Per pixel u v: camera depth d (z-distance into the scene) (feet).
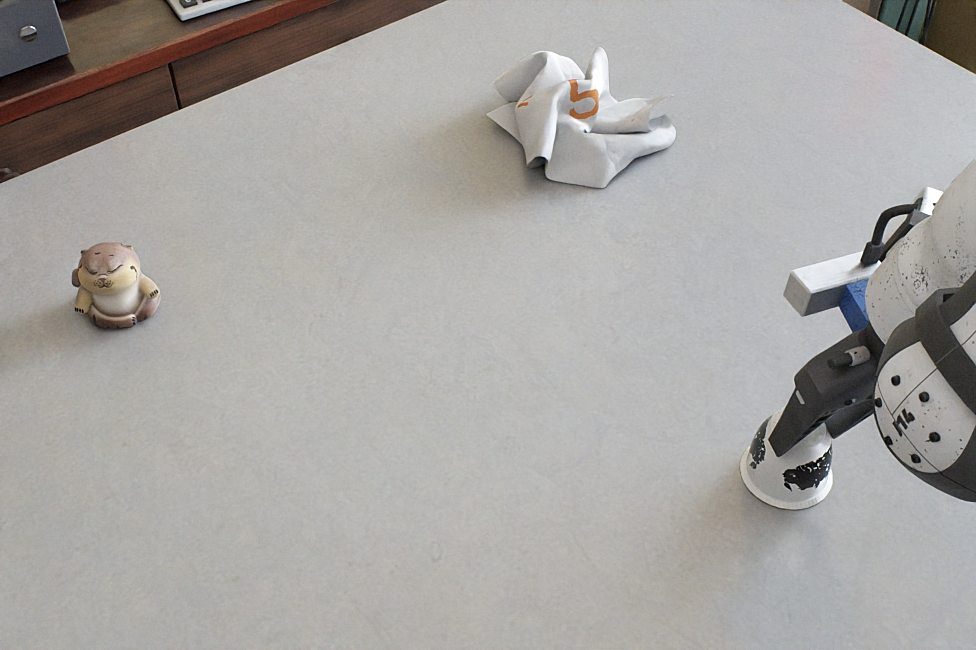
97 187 4.154
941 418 1.965
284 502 3.227
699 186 4.108
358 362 3.573
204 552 3.122
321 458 3.328
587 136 4.054
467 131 4.341
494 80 4.307
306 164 4.224
